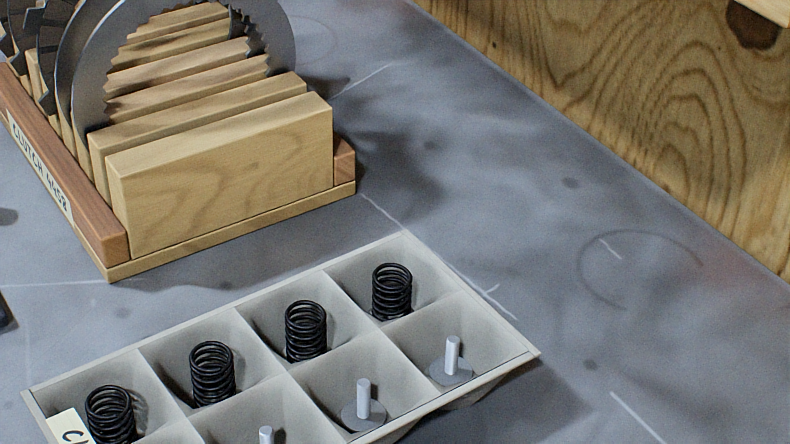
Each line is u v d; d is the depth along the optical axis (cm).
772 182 57.9
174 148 55.7
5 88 65.4
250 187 58.7
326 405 50.0
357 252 54.9
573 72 68.8
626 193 63.9
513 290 57.5
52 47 58.5
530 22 70.9
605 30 65.0
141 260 57.3
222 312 51.5
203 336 51.1
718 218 62.1
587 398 51.9
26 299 56.2
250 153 57.4
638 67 63.7
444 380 51.2
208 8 66.6
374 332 50.7
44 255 58.8
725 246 60.5
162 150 55.5
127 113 58.2
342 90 71.5
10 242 59.5
